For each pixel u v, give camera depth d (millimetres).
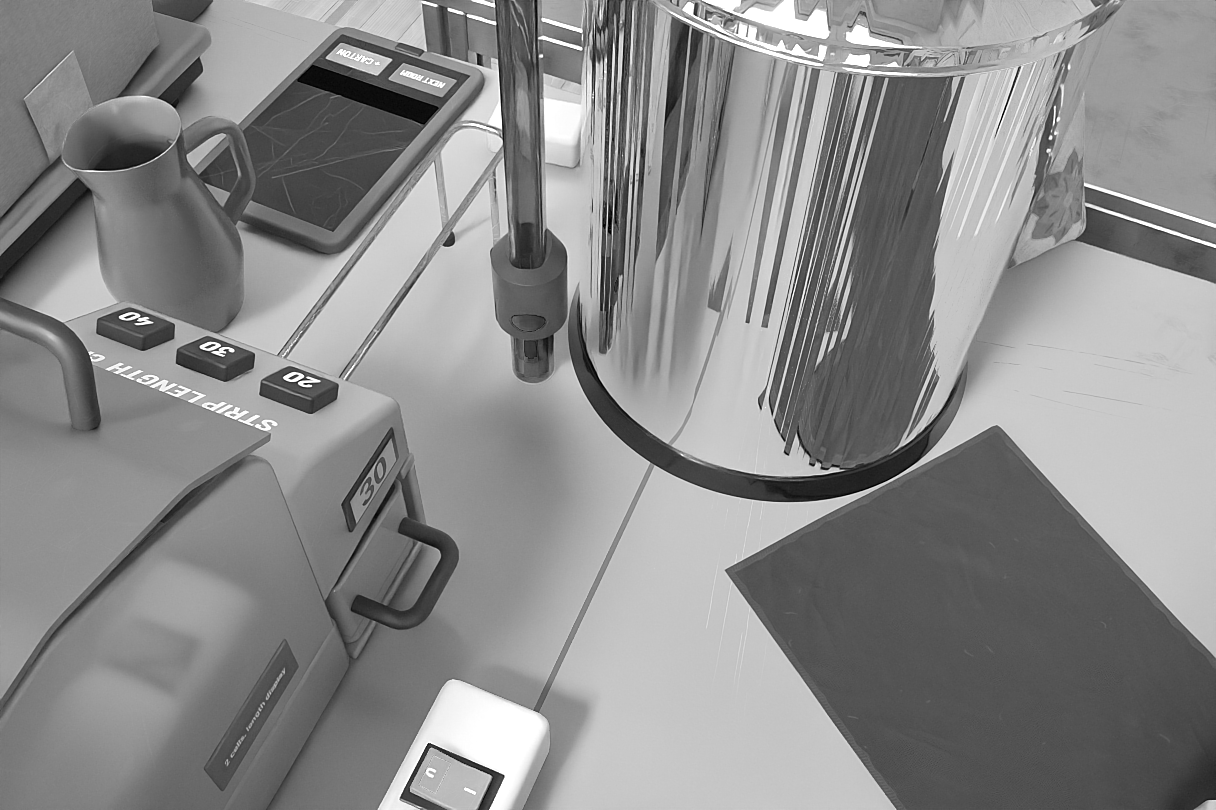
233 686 439
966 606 593
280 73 836
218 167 759
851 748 549
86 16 686
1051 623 589
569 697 560
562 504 625
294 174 756
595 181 546
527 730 511
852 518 623
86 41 692
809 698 563
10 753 316
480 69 843
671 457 632
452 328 696
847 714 557
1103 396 679
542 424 656
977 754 547
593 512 623
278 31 865
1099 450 656
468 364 680
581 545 610
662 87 453
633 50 455
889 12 395
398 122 789
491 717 514
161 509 349
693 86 441
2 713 309
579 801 530
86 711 346
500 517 619
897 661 574
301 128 783
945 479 640
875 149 434
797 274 493
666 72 446
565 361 683
